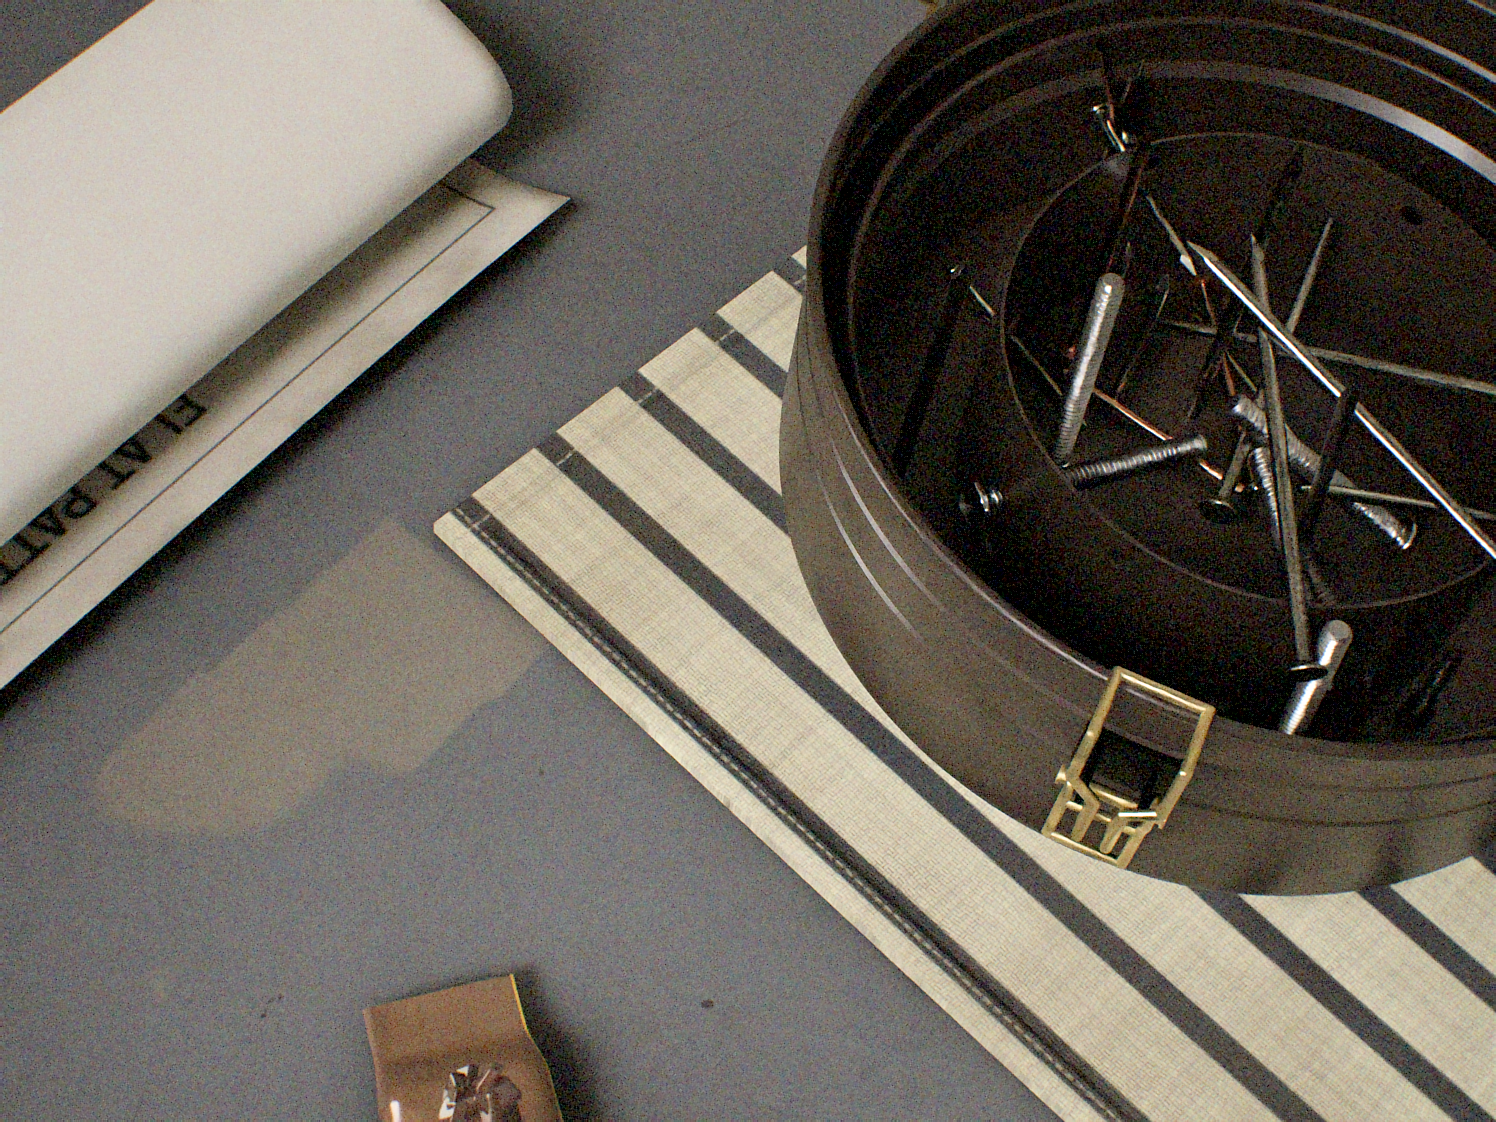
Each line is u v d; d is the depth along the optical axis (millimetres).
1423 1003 494
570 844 500
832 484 488
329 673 516
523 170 596
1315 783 451
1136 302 581
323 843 494
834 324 568
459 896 491
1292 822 467
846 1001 487
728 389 561
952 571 449
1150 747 454
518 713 515
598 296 577
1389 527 542
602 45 621
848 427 463
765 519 542
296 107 534
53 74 598
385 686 515
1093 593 502
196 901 485
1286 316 546
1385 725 527
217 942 480
